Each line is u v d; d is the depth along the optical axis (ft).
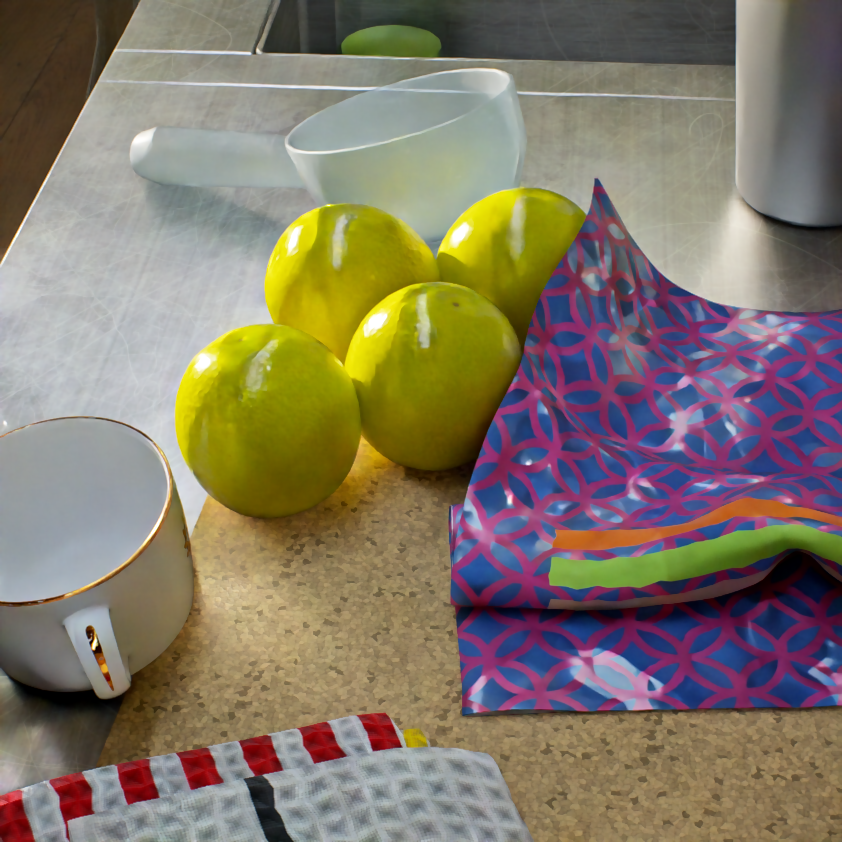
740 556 2.107
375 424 2.308
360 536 2.299
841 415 2.449
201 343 2.677
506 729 2.031
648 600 2.128
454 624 2.168
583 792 1.955
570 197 3.000
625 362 2.466
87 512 2.236
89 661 1.914
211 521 2.327
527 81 3.340
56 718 2.076
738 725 2.030
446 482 2.383
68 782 1.854
